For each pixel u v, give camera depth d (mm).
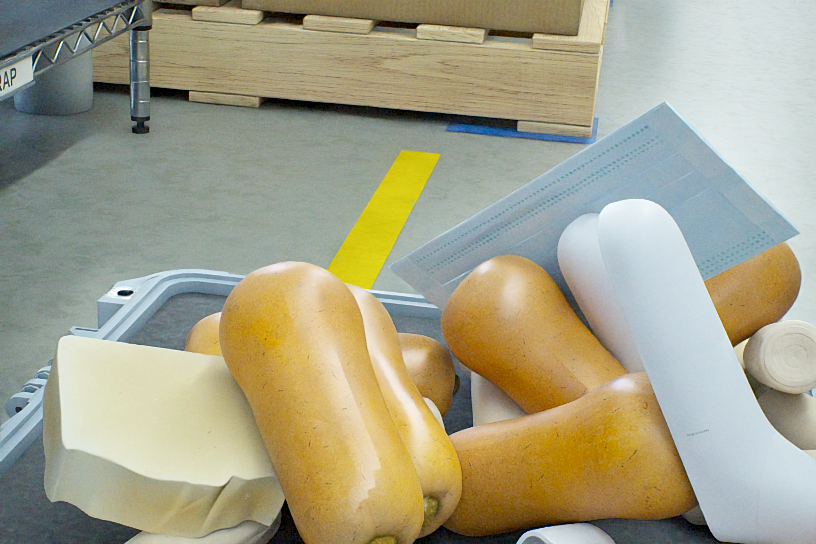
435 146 1776
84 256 1332
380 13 1864
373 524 490
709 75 2283
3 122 1772
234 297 551
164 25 1892
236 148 1716
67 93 1815
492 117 1866
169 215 1460
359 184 1602
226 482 521
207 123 1822
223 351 555
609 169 619
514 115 1859
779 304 678
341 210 1508
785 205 1615
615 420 523
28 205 1466
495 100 1856
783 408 658
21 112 1823
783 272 674
